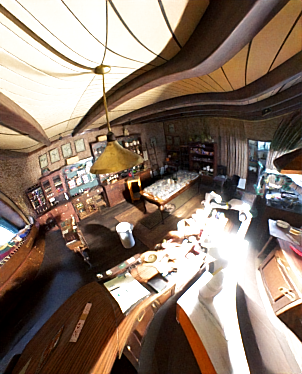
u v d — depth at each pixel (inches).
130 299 33.43
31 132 33.39
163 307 51.72
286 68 28.57
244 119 110.04
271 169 109.40
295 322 42.47
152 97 60.76
